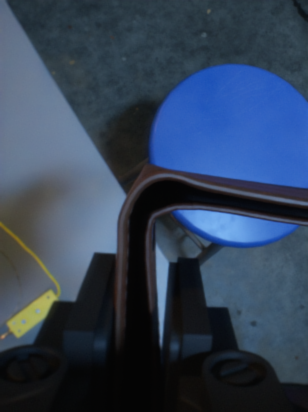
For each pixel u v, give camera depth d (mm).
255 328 1195
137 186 92
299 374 1202
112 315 91
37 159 445
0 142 437
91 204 451
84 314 84
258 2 1439
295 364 1205
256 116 830
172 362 83
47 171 445
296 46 1445
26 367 73
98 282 97
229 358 82
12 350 74
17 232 423
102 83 1221
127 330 191
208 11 1375
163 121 774
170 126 776
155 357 96
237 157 799
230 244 764
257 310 1208
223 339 97
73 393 74
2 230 419
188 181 94
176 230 1191
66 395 72
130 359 191
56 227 436
